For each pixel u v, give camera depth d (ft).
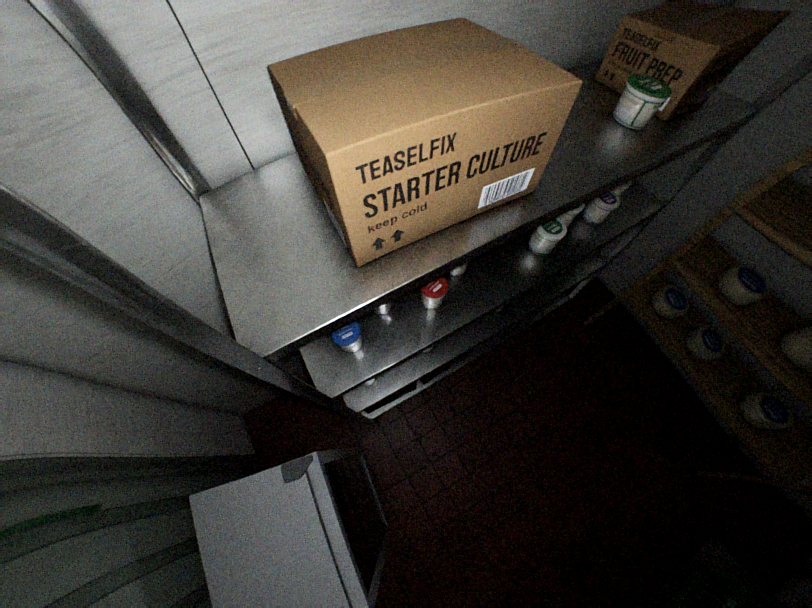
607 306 5.197
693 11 1.786
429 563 4.373
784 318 3.154
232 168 1.790
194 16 1.062
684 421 5.003
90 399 2.440
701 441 4.801
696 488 4.455
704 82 1.758
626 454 4.870
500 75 1.047
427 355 4.003
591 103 2.064
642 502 4.477
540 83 1.016
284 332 1.326
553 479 4.815
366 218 1.187
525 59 1.117
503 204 1.595
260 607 2.123
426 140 0.989
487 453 5.094
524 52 1.152
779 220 2.489
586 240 3.047
